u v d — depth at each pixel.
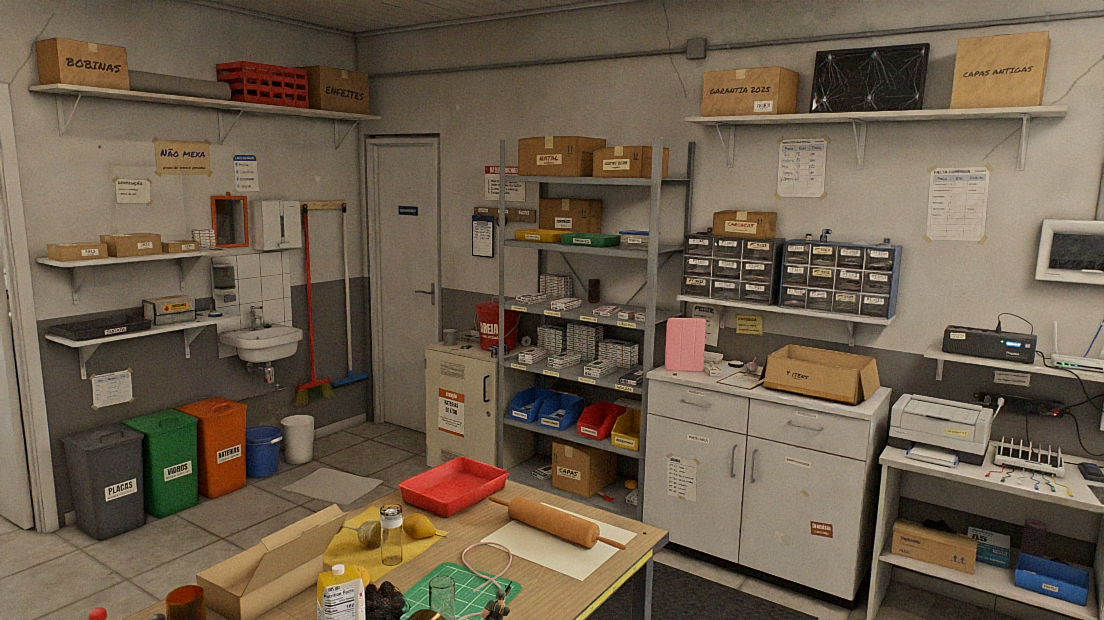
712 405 3.250
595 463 3.828
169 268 3.970
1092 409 2.827
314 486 4.187
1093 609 2.597
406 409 5.132
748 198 3.471
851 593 3.015
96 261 3.400
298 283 4.670
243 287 4.341
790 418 3.056
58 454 3.624
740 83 3.166
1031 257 2.868
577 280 4.090
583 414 3.810
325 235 4.800
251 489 4.142
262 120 4.325
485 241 4.397
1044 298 2.863
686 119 3.299
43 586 3.166
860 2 3.083
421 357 4.973
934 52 2.956
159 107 3.827
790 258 3.246
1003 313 2.839
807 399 3.038
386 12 4.134
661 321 3.504
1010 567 2.863
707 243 3.444
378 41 4.701
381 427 5.172
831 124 3.215
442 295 4.697
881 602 3.158
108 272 3.714
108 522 3.558
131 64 3.689
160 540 3.565
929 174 3.027
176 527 3.695
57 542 3.532
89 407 3.716
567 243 3.664
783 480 3.112
